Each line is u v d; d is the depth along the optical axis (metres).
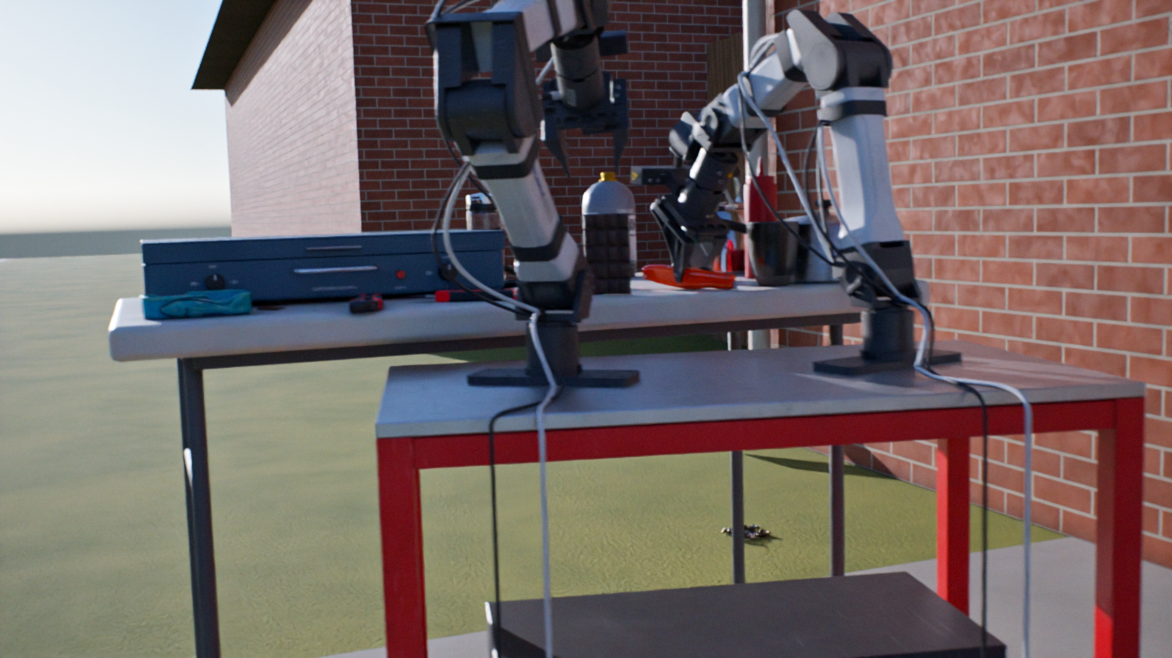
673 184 1.796
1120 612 1.276
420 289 1.774
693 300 1.708
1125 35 2.622
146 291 1.638
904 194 3.420
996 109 3.031
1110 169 2.687
